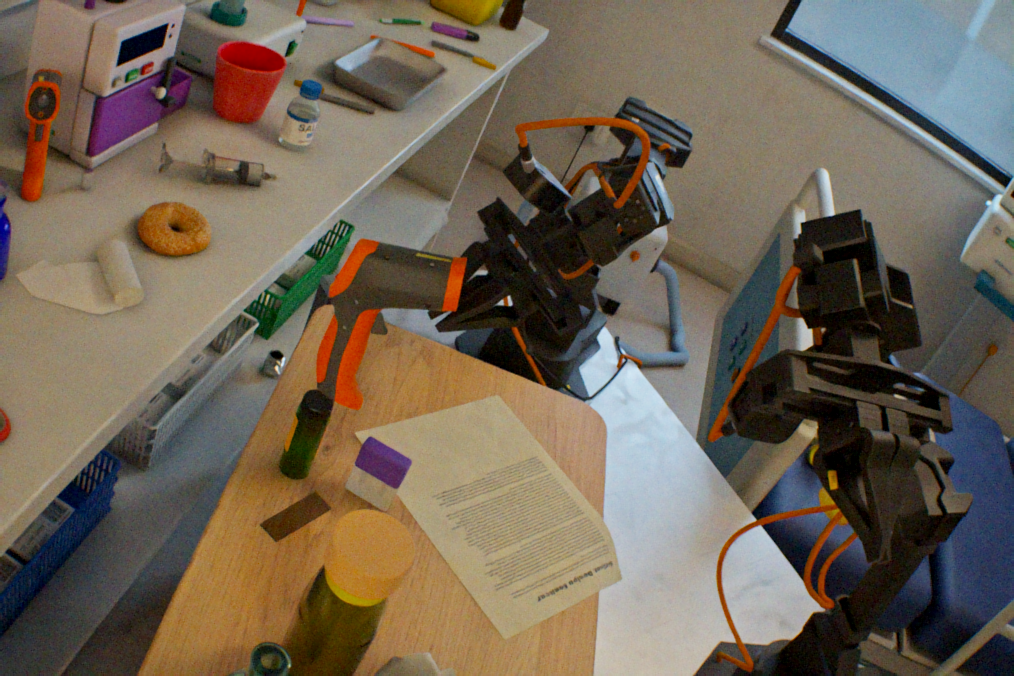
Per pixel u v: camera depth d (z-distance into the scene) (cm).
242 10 135.0
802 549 142.2
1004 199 247.6
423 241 234.4
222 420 160.8
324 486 89.1
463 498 95.0
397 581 60.4
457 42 189.7
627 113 107.1
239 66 130.2
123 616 155.4
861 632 85.7
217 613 73.2
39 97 86.9
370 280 77.5
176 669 67.5
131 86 105.3
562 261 81.4
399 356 109.1
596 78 326.8
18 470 70.2
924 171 302.9
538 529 95.6
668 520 122.0
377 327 80.4
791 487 148.9
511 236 292.5
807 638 94.9
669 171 336.4
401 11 192.9
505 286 77.8
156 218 99.3
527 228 79.8
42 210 96.8
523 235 81.8
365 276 77.4
